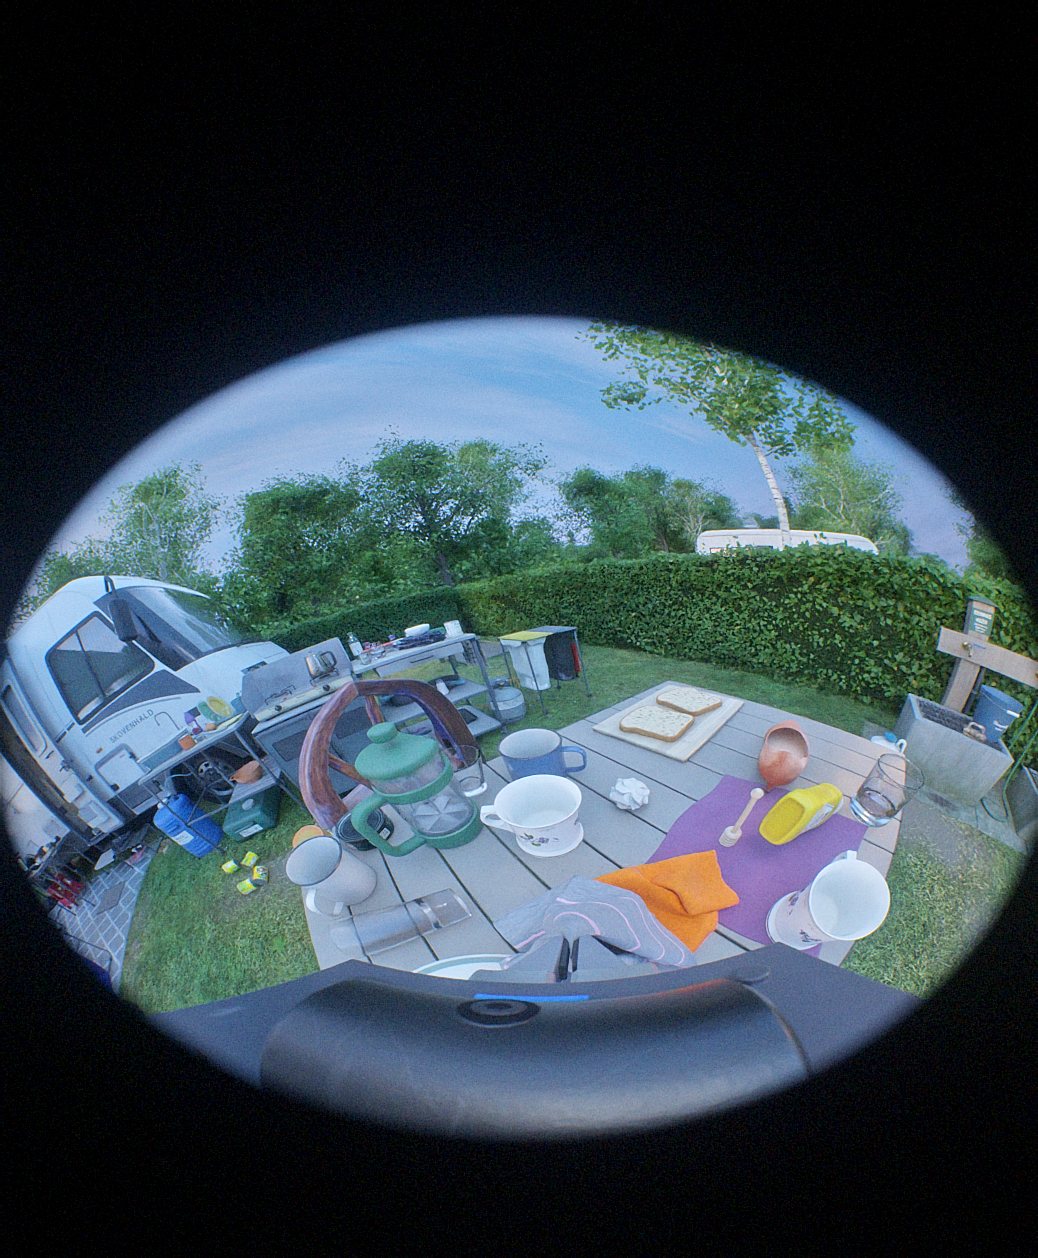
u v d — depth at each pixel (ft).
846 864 0.414
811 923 0.337
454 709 2.829
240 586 15.059
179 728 3.895
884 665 3.222
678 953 0.434
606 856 0.984
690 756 1.378
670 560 6.269
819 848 0.689
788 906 0.477
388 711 5.369
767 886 0.654
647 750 1.524
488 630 17.354
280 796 5.423
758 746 1.330
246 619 18.619
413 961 0.639
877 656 3.298
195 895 2.472
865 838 0.612
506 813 1.013
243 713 3.982
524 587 12.333
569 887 0.785
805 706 4.922
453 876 1.000
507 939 0.678
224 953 1.532
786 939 0.411
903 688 2.951
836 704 4.542
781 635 5.243
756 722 1.530
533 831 0.898
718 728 1.523
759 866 0.739
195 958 1.208
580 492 30.730
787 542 3.822
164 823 2.837
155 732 3.477
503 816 0.942
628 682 7.711
